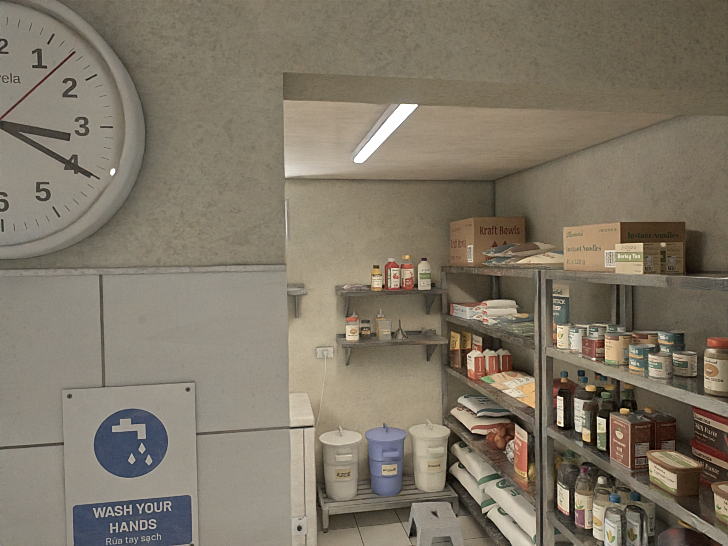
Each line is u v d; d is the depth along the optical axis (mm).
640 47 757
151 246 646
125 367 642
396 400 4062
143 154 639
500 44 720
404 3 695
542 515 2616
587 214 2965
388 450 3655
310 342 3936
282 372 676
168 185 648
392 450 3660
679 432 2328
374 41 689
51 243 586
